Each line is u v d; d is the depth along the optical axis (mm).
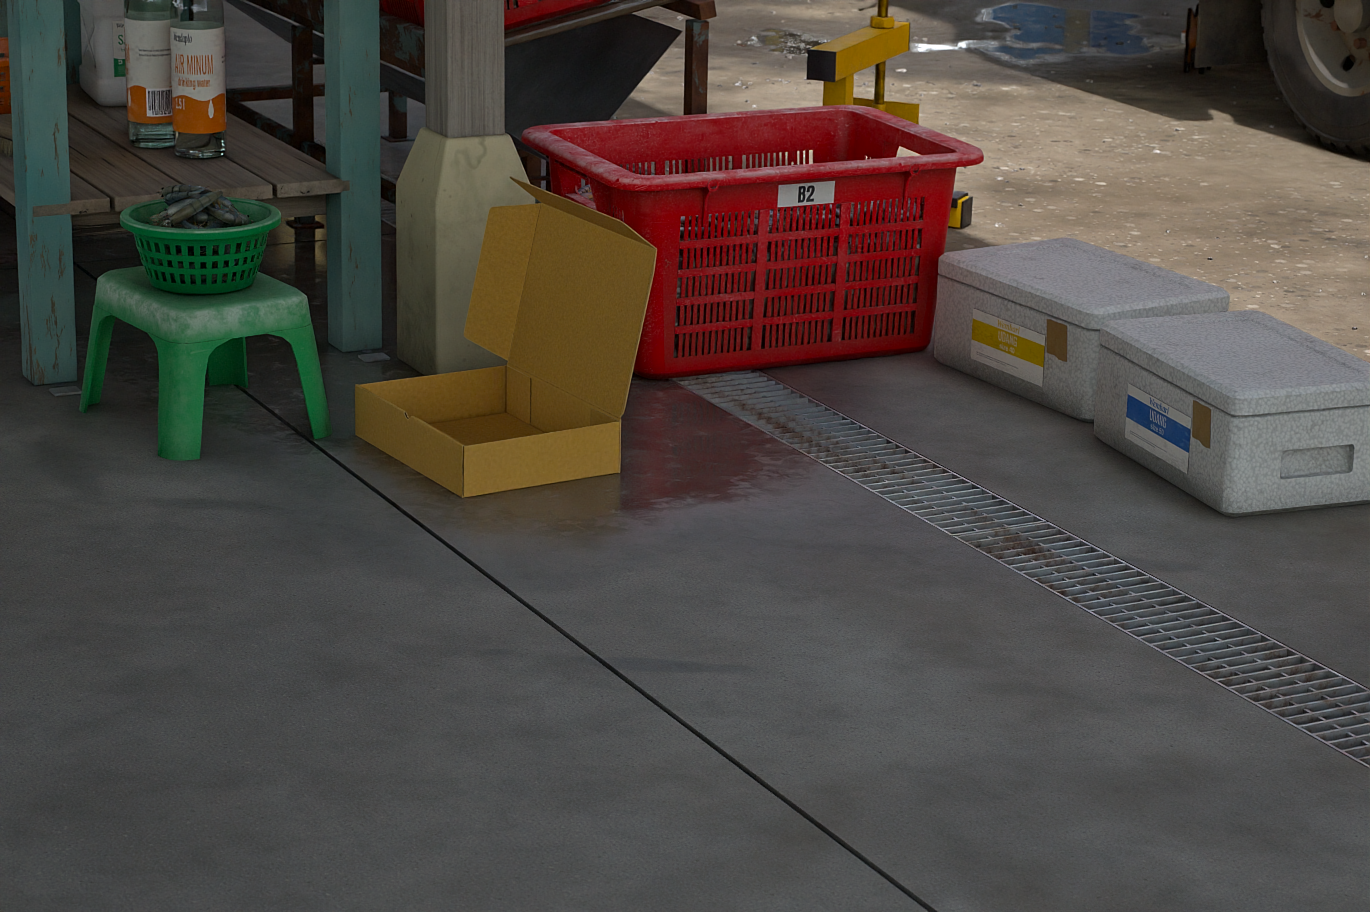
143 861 2997
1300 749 3330
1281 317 5096
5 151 4796
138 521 3972
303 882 2960
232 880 2960
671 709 3400
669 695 3439
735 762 3271
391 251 5399
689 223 4690
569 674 3494
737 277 4639
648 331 4615
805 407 4556
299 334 4295
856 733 3346
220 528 3953
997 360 4640
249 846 3035
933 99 6870
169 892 2932
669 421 4451
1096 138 6490
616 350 4212
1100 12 8086
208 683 3443
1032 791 3206
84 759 3232
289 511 4024
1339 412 4089
